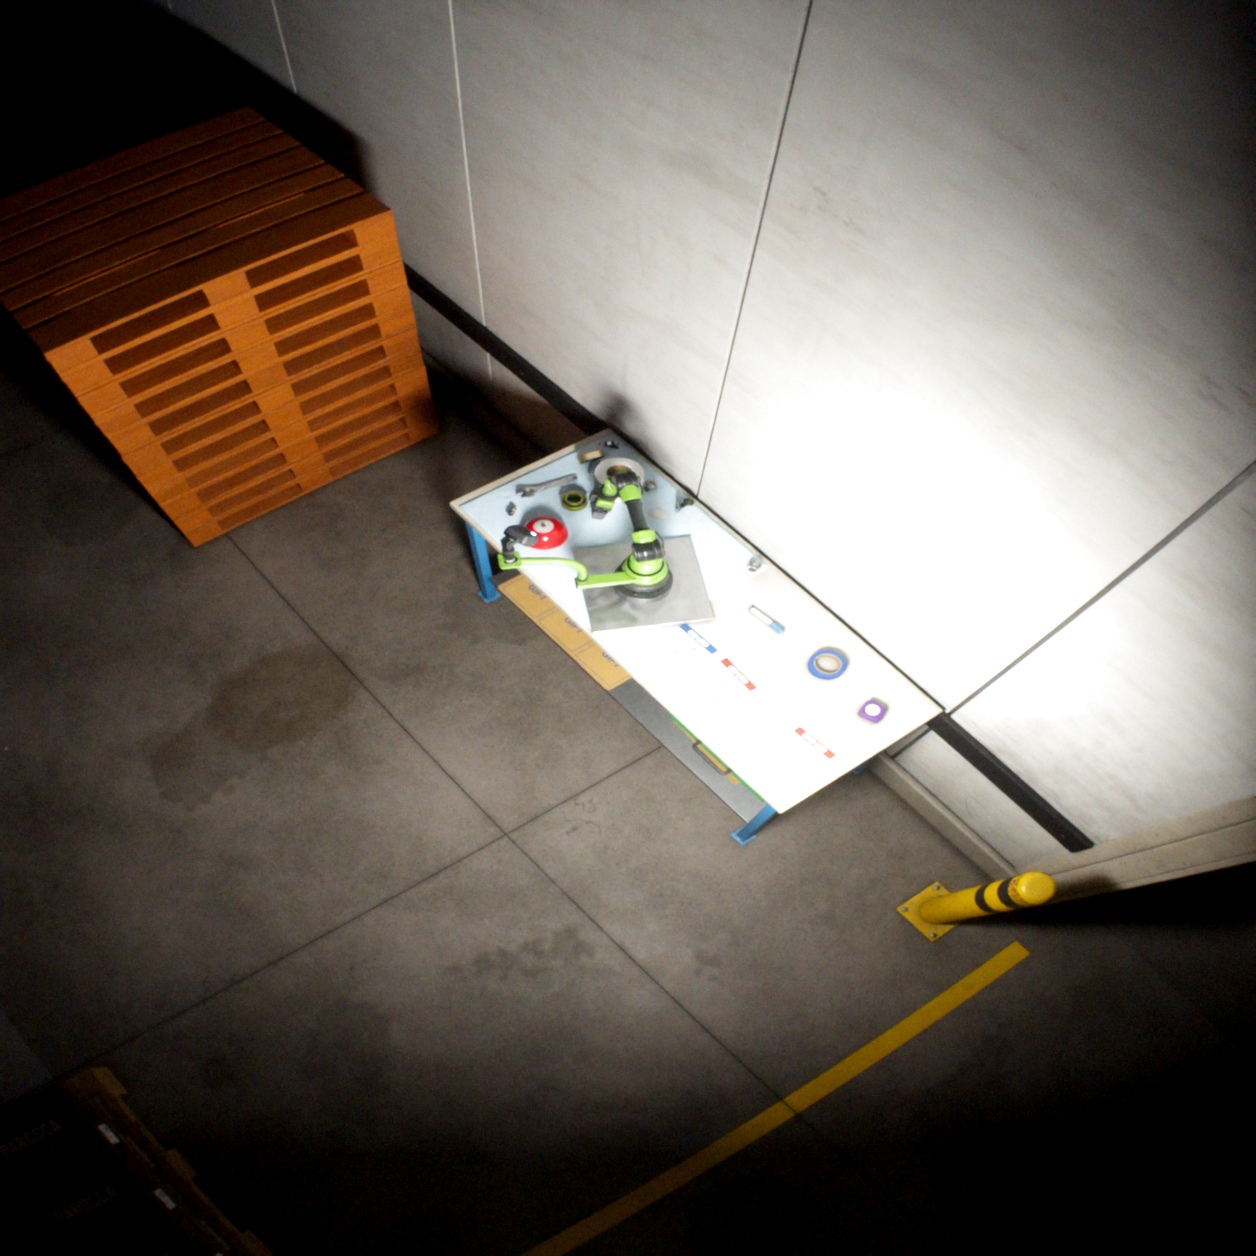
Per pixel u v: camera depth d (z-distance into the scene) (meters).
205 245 3.188
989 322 1.975
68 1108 2.987
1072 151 1.525
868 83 1.726
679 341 2.953
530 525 3.453
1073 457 2.070
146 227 3.224
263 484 4.386
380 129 3.378
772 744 3.206
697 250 2.547
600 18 2.109
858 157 1.895
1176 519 1.960
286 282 3.460
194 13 3.849
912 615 3.062
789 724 3.239
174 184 3.333
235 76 4.034
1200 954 3.799
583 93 2.382
